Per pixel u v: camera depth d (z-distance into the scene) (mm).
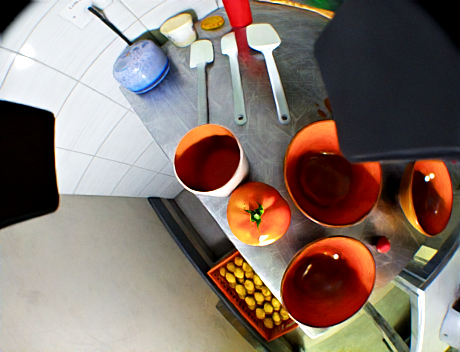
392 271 190
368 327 913
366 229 205
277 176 237
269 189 190
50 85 177
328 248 200
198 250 1081
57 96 215
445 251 143
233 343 678
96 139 420
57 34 89
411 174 129
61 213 418
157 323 480
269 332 917
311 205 196
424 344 116
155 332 446
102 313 350
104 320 339
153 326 459
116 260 527
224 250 1194
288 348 1002
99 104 333
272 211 183
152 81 264
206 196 263
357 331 940
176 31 214
